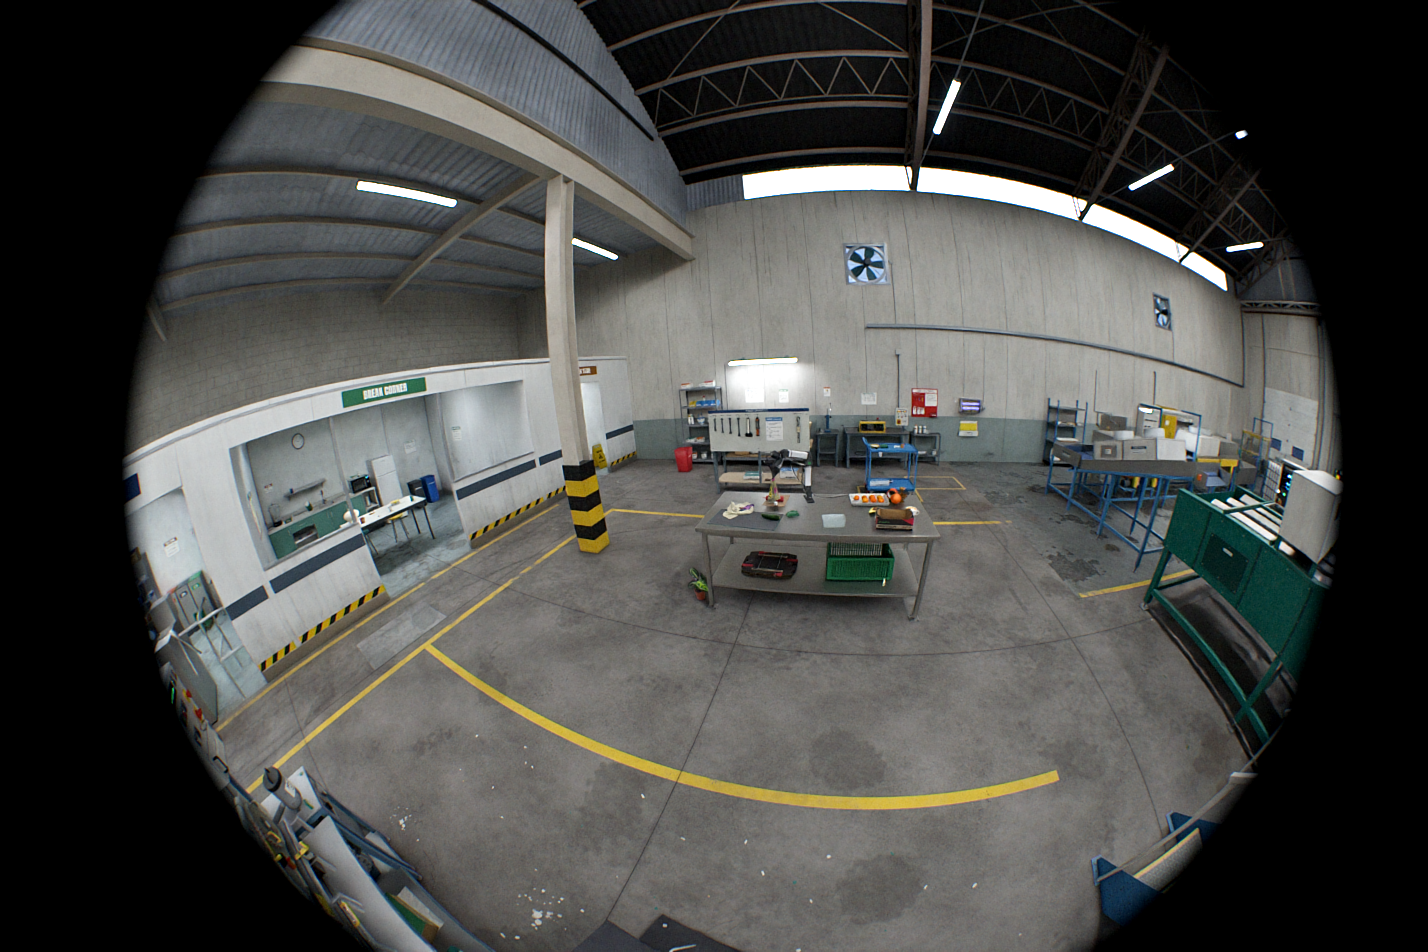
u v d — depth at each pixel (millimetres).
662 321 7990
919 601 2573
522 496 5372
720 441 5839
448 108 1297
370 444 4979
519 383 5339
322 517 3473
